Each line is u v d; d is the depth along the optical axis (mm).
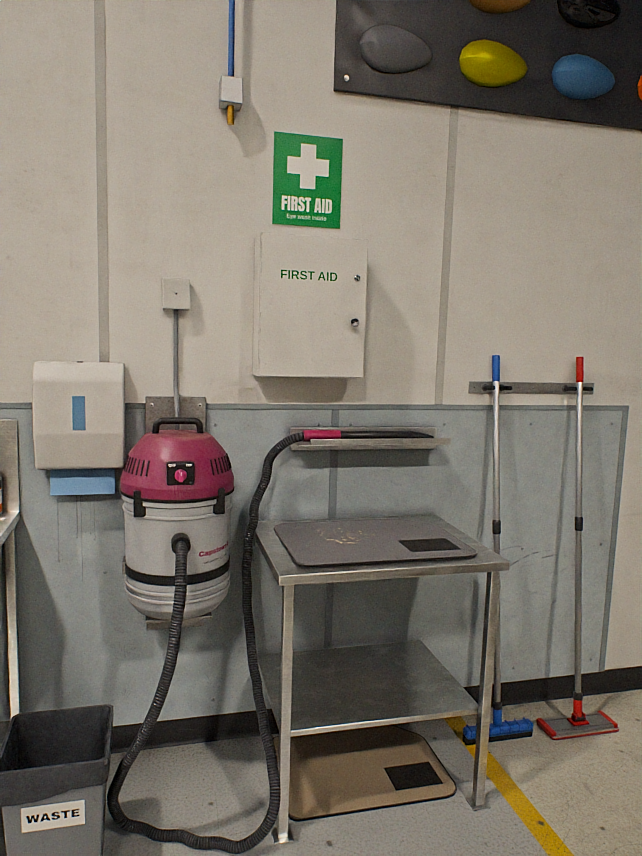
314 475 2419
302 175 2259
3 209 2051
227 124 2180
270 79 2194
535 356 2581
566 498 2702
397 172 2344
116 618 2310
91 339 2167
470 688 2713
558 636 2786
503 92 2378
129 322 2189
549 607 2755
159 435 2020
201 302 2238
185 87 2133
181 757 2356
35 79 2024
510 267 2503
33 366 2044
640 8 2466
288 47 2195
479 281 2479
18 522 2185
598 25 2421
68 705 2310
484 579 2658
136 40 2079
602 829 2067
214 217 2210
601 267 2600
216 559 2046
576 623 2599
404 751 2415
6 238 2064
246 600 2226
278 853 1931
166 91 2120
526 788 2247
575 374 2637
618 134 2539
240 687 2461
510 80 2360
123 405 2103
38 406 2037
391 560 1981
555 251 2541
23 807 1676
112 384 2082
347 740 2471
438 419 2512
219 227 2219
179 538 1915
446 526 2397
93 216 2117
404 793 2190
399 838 2004
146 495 1939
